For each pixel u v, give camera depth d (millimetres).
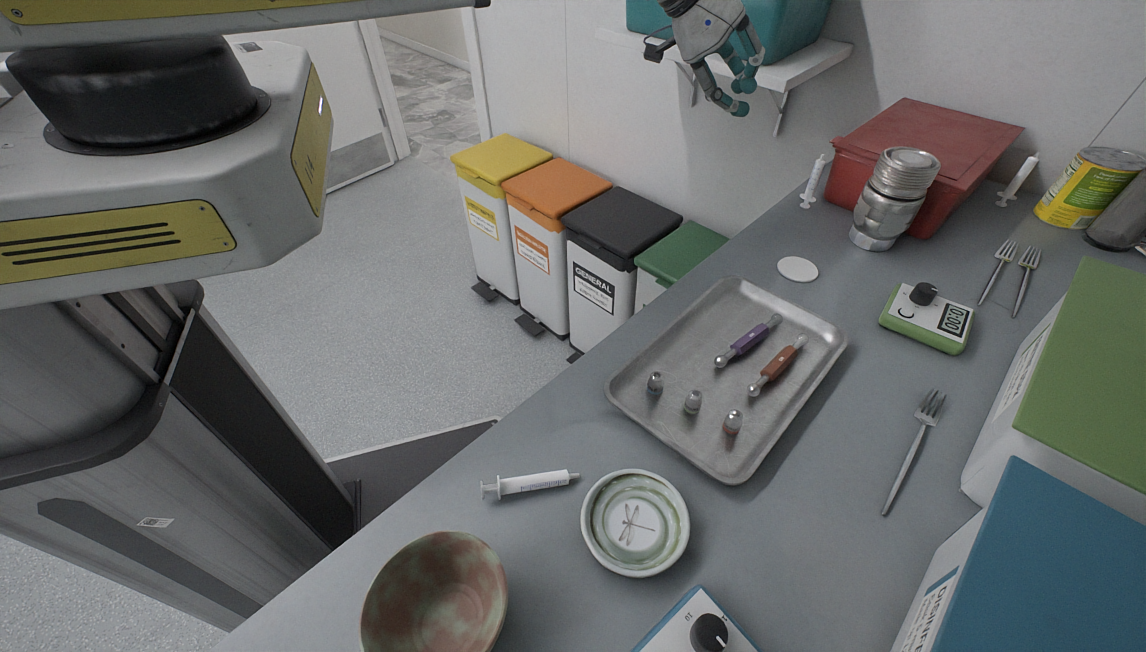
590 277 1474
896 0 876
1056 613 297
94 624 1184
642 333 620
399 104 3381
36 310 448
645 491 461
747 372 575
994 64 833
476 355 1777
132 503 558
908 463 487
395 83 3660
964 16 828
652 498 458
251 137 413
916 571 424
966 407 545
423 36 4042
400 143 2776
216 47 415
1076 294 498
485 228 1778
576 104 1551
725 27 590
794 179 1180
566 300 1697
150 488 559
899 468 492
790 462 496
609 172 1609
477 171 1603
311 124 513
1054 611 298
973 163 734
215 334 690
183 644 1152
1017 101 838
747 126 1192
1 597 1229
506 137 1770
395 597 382
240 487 672
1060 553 321
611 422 528
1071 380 421
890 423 529
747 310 649
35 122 423
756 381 551
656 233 1359
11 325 432
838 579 418
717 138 1267
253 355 1768
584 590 411
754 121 1173
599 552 413
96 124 378
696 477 484
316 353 1777
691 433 516
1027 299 672
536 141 1787
